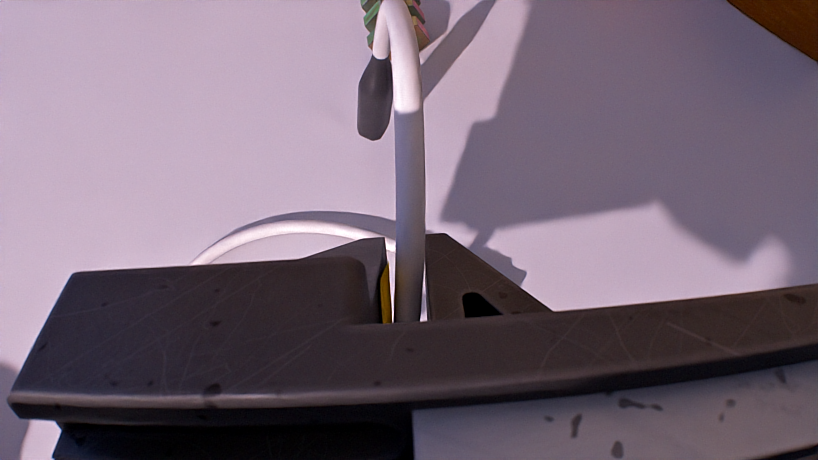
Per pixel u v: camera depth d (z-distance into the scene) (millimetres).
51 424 172
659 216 223
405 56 91
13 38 220
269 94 222
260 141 215
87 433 50
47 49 219
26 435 170
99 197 201
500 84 235
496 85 234
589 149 229
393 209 212
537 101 234
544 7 252
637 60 248
